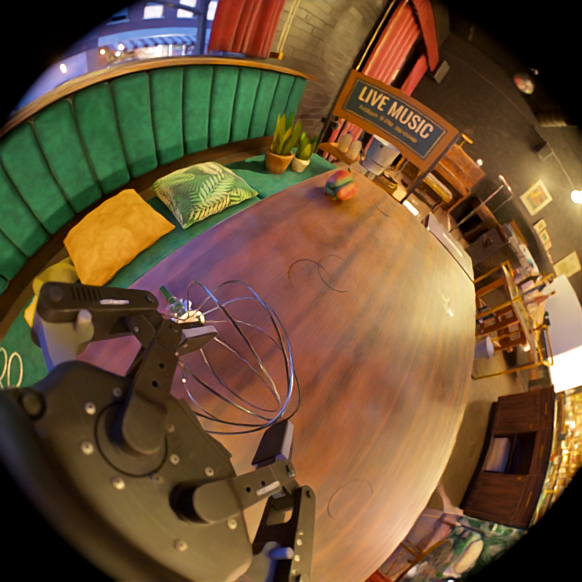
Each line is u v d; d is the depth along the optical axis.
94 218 0.406
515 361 1.964
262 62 0.533
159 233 0.523
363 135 2.352
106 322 0.053
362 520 0.152
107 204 0.442
